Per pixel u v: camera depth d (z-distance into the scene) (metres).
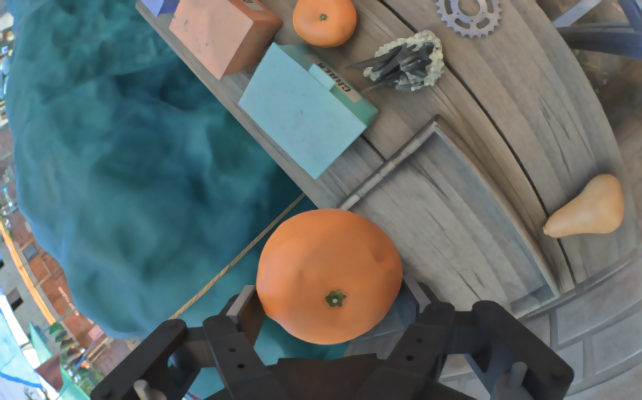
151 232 0.423
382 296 0.114
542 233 0.283
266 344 0.437
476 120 0.271
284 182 0.624
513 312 0.321
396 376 0.056
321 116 0.287
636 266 0.211
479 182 0.266
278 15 0.311
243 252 0.506
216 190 0.522
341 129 0.284
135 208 0.407
